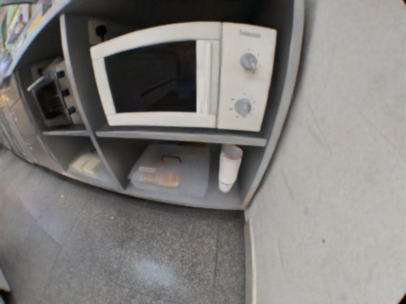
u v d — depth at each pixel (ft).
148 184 1.964
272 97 0.909
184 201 1.739
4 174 1.809
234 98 0.882
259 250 1.121
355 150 0.321
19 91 0.782
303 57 0.629
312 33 0.457
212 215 1.970
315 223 0.501
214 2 0.867
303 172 0.717
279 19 0.566
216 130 1.149
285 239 0.745
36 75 1.000
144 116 1.057
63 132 1.296
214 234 1.709
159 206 2.091
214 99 0.907
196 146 2.683
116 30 1.098
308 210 0.594
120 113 1.140
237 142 1.085
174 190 1.889
